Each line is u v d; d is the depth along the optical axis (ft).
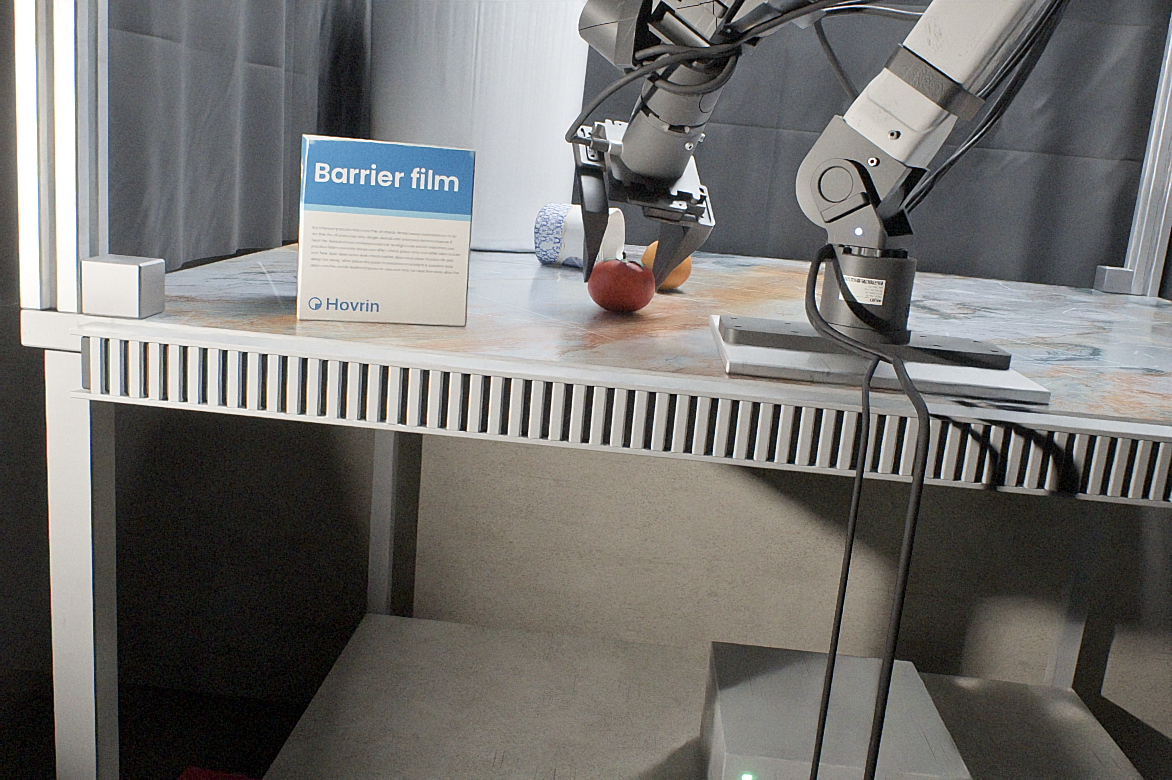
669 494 5.649
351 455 5.729
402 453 5.706
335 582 5.890
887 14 2.470
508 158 4.196
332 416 2.129
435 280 2.443
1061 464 2.058
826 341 2.395
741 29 2.533
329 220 2.351
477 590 5.841
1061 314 3.906
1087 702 5.729
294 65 3.943
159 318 2.257
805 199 2.416
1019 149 5.110
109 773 2.546
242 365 2.128
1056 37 4.978
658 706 4.909
